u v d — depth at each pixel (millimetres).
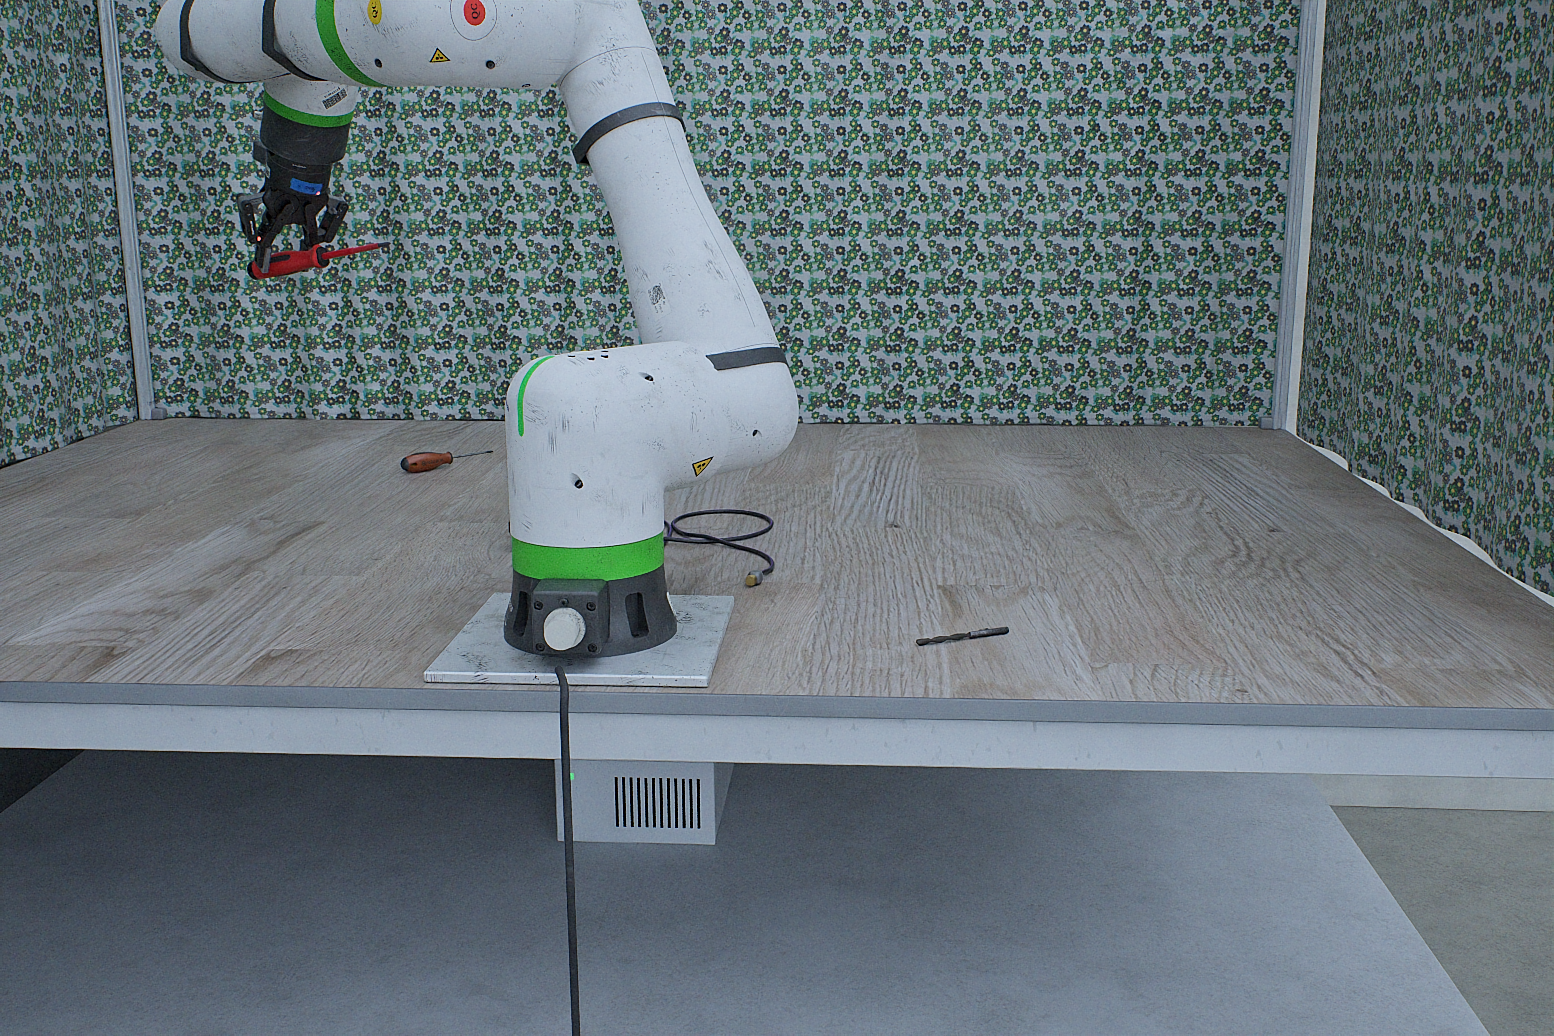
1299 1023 1605
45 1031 1593
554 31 1400
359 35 1360
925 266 2442
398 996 1659
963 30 2356
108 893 1893
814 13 2359
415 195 2452
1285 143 2359
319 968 1717
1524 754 1221
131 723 1282
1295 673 1283
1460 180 1750
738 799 2169
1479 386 1703
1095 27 2341
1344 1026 1600
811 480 2056
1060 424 2586
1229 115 2361
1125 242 2407
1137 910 1847
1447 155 1790
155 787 2212
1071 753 1242
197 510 1884
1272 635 1385
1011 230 2420
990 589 1534
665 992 1667
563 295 2490
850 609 1467
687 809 2015
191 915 1838
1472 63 1721
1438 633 1391
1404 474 1911
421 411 2531
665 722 1255
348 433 2413
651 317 1424
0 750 2479
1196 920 1823
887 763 1253
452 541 1730
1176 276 2423
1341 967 1716
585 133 1458
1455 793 2687
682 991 1669
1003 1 2339
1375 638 1376
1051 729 1238
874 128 2402
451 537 1748
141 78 2442
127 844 2028
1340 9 2201
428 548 1699
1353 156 2149
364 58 1379
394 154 2442
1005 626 1413
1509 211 1626
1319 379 2280
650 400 1295
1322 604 1482
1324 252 2252
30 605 1483
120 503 1923
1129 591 1527
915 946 1763
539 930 1801
